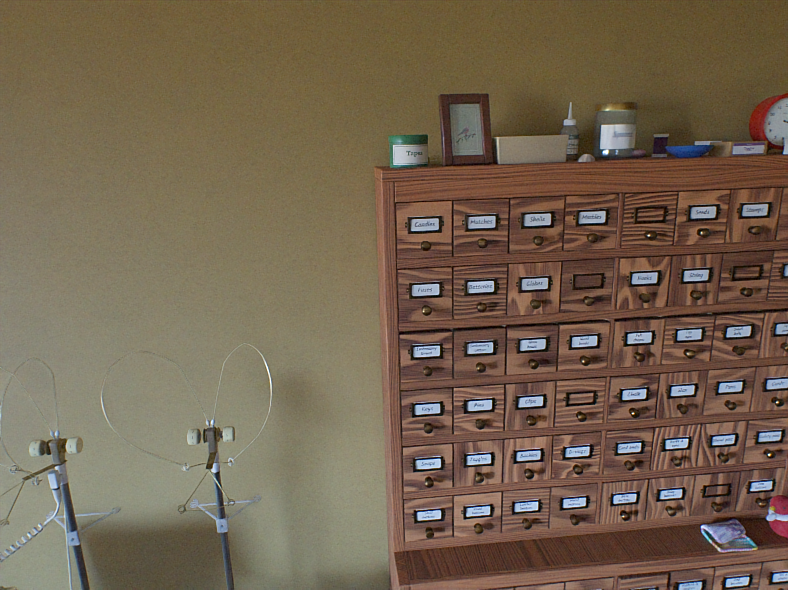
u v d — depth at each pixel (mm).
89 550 1374
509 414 1189
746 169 1102
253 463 1356
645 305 1154
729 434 1252
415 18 1137
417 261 1086
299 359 1300
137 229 1191
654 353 1184
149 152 1154
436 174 1047
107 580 1401
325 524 1419
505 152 1096
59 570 1381
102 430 1298
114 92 1119
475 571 1189
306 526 1415
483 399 1171
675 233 1120
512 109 1201
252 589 1448
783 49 1223
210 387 1296
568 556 1224
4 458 1293
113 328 1240
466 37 1155
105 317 1232
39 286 1201
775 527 1259
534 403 1187
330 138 1181
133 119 1135
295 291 1258
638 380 1197
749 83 1235
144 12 1088
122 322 1238
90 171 1152
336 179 1203
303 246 1233
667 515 1297
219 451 1340
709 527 1268
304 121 1167
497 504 1244
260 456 1353
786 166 1110
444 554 1241
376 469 1393
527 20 1158
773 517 1246
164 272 1219
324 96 1158
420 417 1172
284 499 1390
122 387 1276
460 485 1224
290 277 1248
